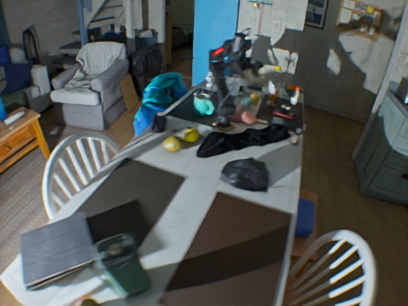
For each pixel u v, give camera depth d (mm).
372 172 1736
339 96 3041
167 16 3646
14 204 1465
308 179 2012
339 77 2891
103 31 3881
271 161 1004
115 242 430
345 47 2623
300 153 1066
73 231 598
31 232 563
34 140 1926
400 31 1445
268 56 1446
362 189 1861
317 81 3067
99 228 664
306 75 3084
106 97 2354
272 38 1939
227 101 1097
